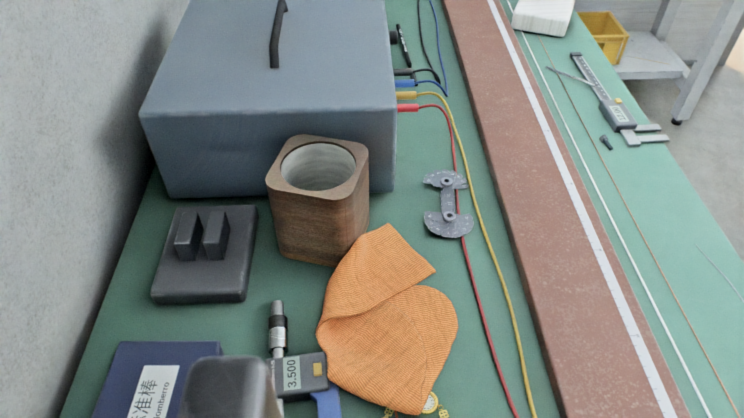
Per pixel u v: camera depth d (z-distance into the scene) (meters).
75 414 0.448
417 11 0.964
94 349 0.491
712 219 0.600
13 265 0.416
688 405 0.450
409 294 0.527
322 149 0.549
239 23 0.659
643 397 0.437
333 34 0.638
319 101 0.540
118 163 0.602
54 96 0.479
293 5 0.693
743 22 2.190
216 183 0.597
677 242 0.577
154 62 0.718
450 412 0.448
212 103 0.539
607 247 0.549
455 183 0.638
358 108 0.533
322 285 0.540
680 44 2.265
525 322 0.508
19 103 0.429
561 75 0.812
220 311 0.519
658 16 2.106
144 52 0.686
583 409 0.430
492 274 0.548
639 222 0.598
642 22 2.187
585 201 0.596
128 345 0.470
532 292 0.511
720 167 1.869
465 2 0.948
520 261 0.540
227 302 0.521
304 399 0.451
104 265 0.562
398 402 0.438
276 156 0.572
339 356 0.464
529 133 0.683
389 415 0.443
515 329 0.499
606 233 0.563
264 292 0.534
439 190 0.636
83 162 0.526
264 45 0.620
